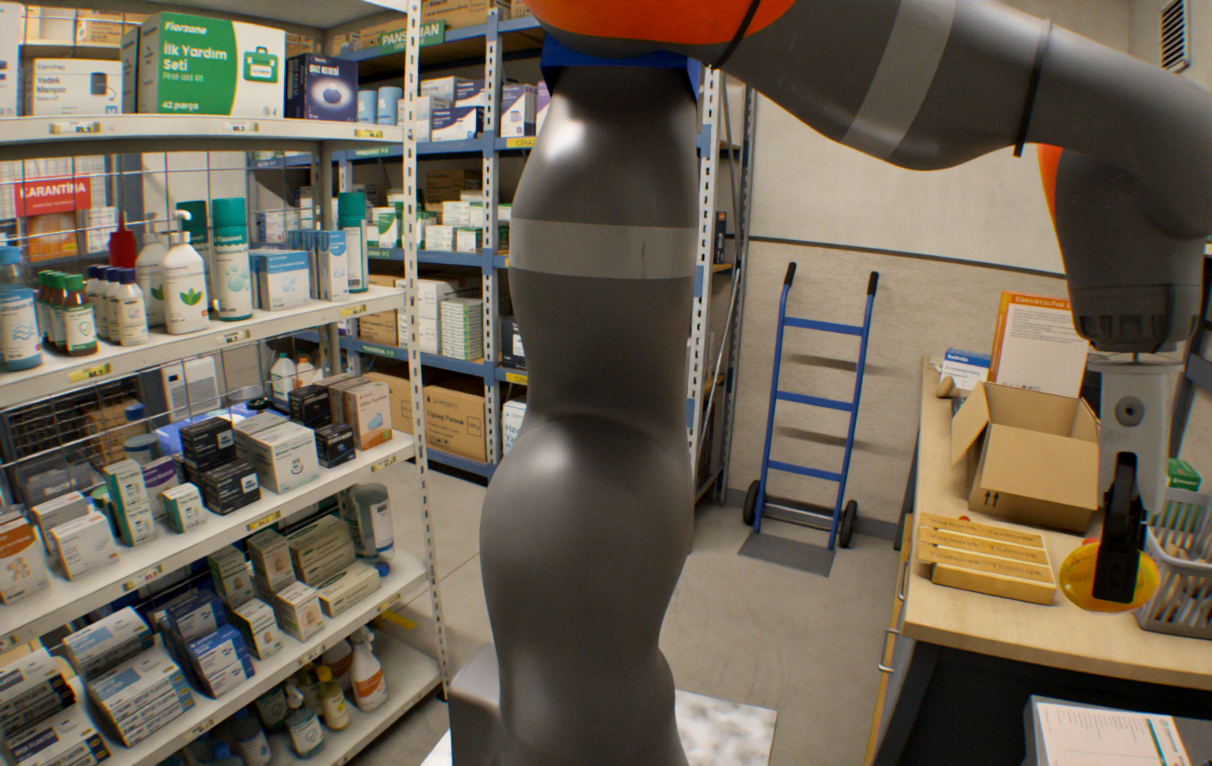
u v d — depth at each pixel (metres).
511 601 0.416
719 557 2.457
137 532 0.874
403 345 2.975
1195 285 0.317
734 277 2.594
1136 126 0.275
